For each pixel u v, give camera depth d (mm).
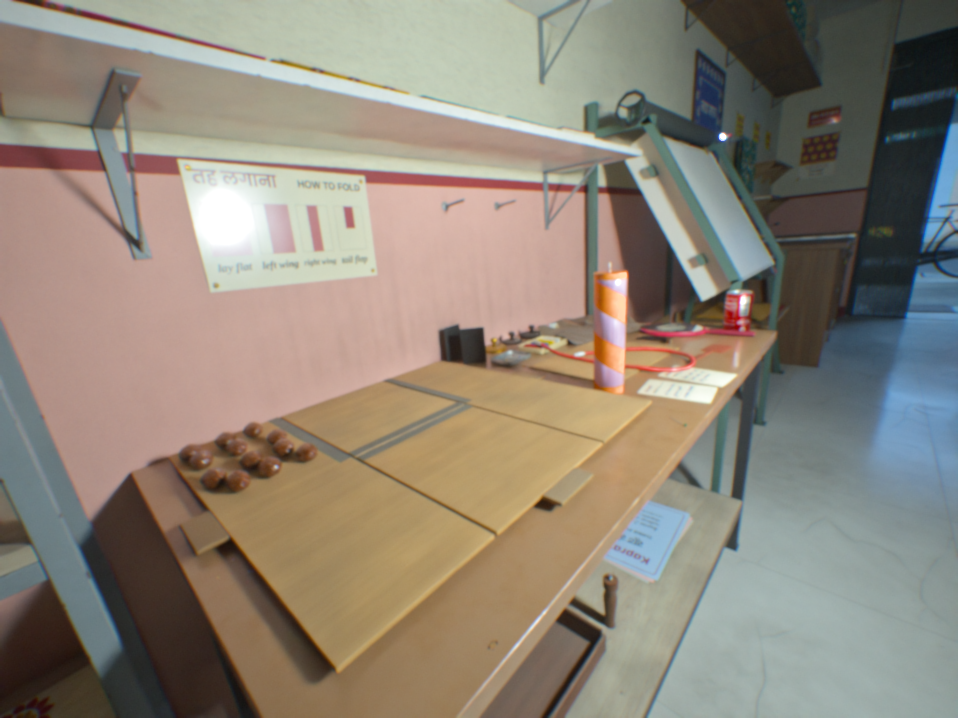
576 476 534
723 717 919
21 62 412
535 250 1439
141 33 409
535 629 353
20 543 377
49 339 601
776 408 2368
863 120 3774
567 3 1203
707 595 1223
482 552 439
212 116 607
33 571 378
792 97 4052
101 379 649
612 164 1754
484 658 327
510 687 824
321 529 476
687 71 2209
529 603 372
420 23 976
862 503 1544
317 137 762
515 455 600
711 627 1125
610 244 1845
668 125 1557
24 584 375
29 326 584
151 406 701
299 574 411
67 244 600
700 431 682
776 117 4001
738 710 929
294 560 431
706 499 1338
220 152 722
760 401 2170
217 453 694
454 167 1116
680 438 635
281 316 838
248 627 374
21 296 575
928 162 3602
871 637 1061
